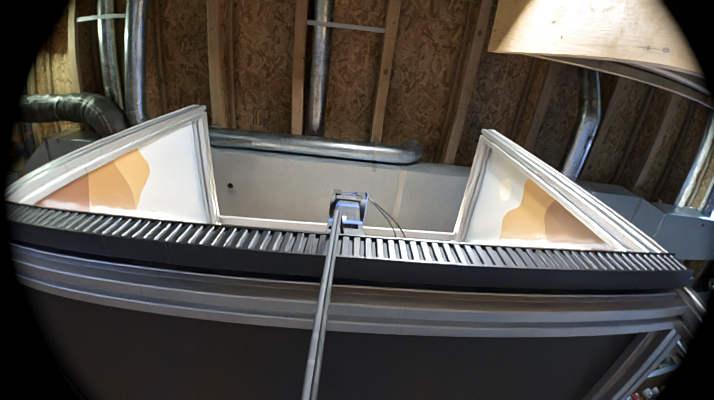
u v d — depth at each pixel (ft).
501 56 6.230
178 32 5.941
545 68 5.890
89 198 2.085
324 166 5.746
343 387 1.469
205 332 1.280
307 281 1.080
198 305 1.031
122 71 5.861
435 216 6.261
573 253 1.164
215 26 5.259
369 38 6.085
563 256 1.135
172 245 0.992
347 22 5.942
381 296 1.047
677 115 6.711
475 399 1.547
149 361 1.403
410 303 1.029
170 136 3.112
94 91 6.210
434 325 1.058
